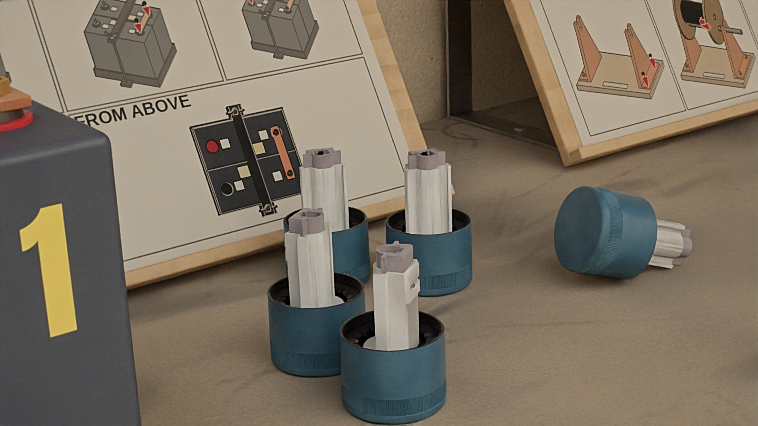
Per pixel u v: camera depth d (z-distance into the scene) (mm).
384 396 561
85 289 428
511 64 1086
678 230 718
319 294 615
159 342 656
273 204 765
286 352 612
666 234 713
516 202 838
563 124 896
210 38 773
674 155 922
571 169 900
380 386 560
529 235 781
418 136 831
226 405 589
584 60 920
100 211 424
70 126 428
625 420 563
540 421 565
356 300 610
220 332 665
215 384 609
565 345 636
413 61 1023
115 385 444
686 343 633
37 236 413
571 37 920
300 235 603
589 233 684
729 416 562
